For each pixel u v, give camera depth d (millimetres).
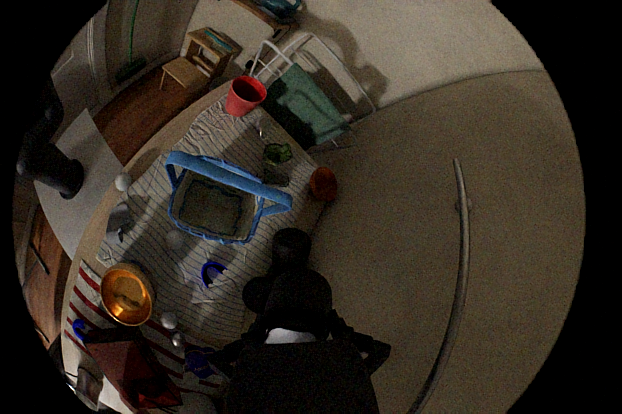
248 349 118
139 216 302
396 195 441
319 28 604
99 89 417
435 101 542
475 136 309
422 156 445
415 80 634
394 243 361
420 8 252
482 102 315
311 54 775
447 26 253
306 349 116
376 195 501
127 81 645
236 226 429
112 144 704
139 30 314
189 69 840
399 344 215
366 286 344
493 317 118
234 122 465
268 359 104
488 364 74
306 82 505
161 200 339
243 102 388
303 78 495
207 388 312
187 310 345
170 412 194
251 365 96
